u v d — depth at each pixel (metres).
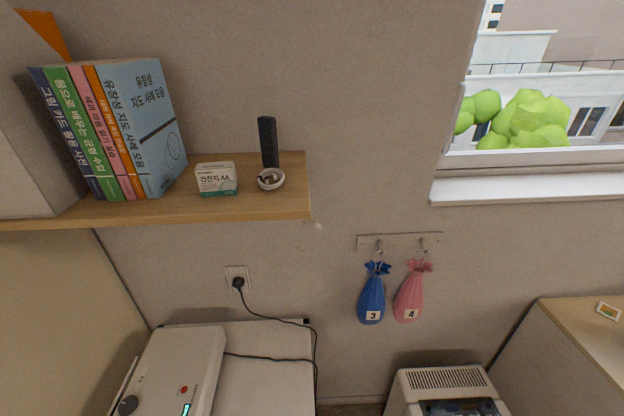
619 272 0.929
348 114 0.609
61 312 0.643
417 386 0.974
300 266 0.864
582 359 0.806
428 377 0.998
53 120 0.430
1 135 0.356
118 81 0.370
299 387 0.766
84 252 0.719
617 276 0.940
